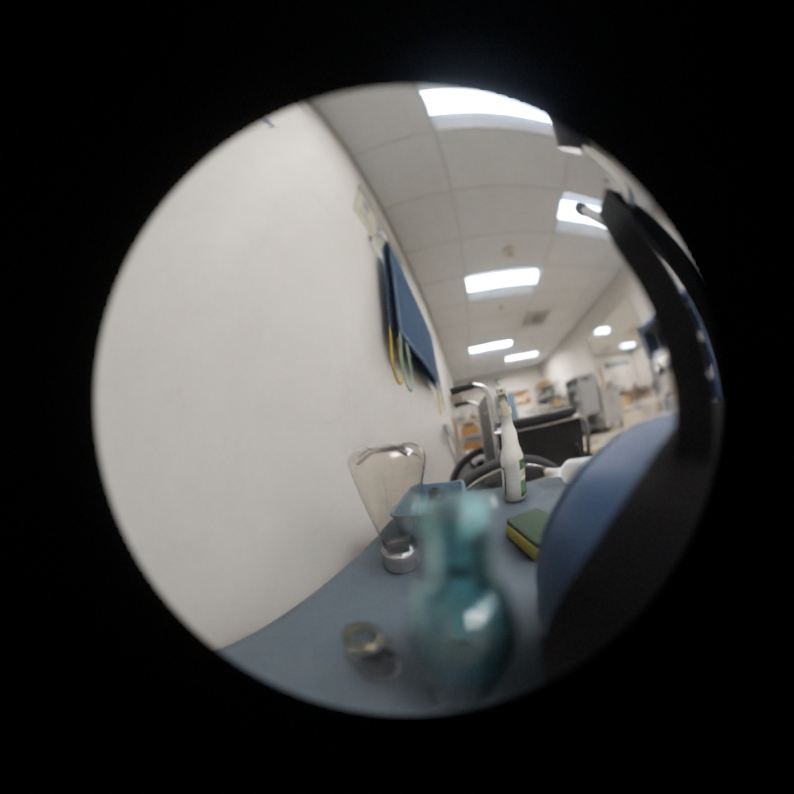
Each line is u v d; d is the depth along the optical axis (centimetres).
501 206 100.4
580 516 5.5
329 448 30.8
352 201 53.0
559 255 144.4
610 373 493.7
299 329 27.5
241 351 16.8
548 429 60.6
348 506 31.4
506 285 224.0
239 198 9.1
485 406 80.9
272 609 8.9
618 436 7.4
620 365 472.4
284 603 11.0
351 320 45.6
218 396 13.5
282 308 23.6
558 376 476.5
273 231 18.9
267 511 16.1
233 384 15.6
